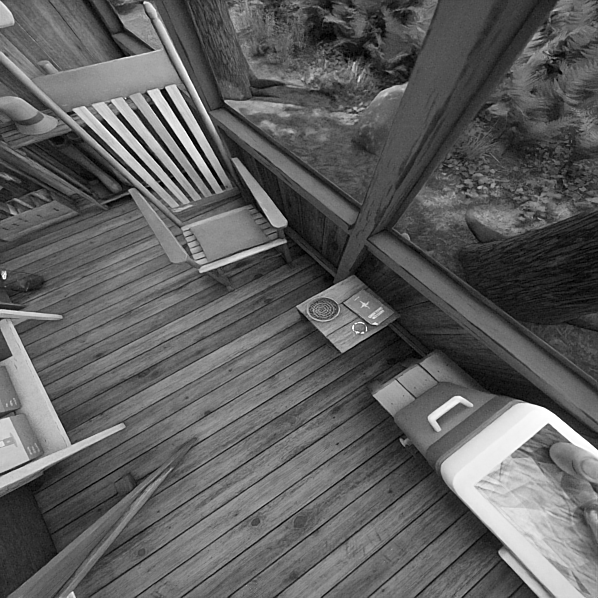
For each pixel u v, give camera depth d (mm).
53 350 1318
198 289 1452
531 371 549
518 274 1119
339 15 2086
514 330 583
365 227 672
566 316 1184
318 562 985
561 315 1181
